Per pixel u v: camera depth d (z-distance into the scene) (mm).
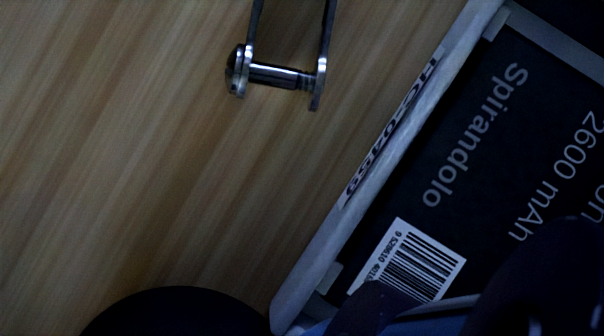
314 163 283
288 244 285
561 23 274
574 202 275
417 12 280
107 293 286
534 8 273
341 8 280
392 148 266
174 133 282
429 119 276
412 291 277
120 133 282
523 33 277
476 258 276
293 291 270
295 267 283
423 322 86
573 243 67
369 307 98
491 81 272
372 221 275
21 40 279
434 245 276
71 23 279
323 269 269
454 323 80
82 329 287
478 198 275
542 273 68
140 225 284
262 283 286
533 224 276
